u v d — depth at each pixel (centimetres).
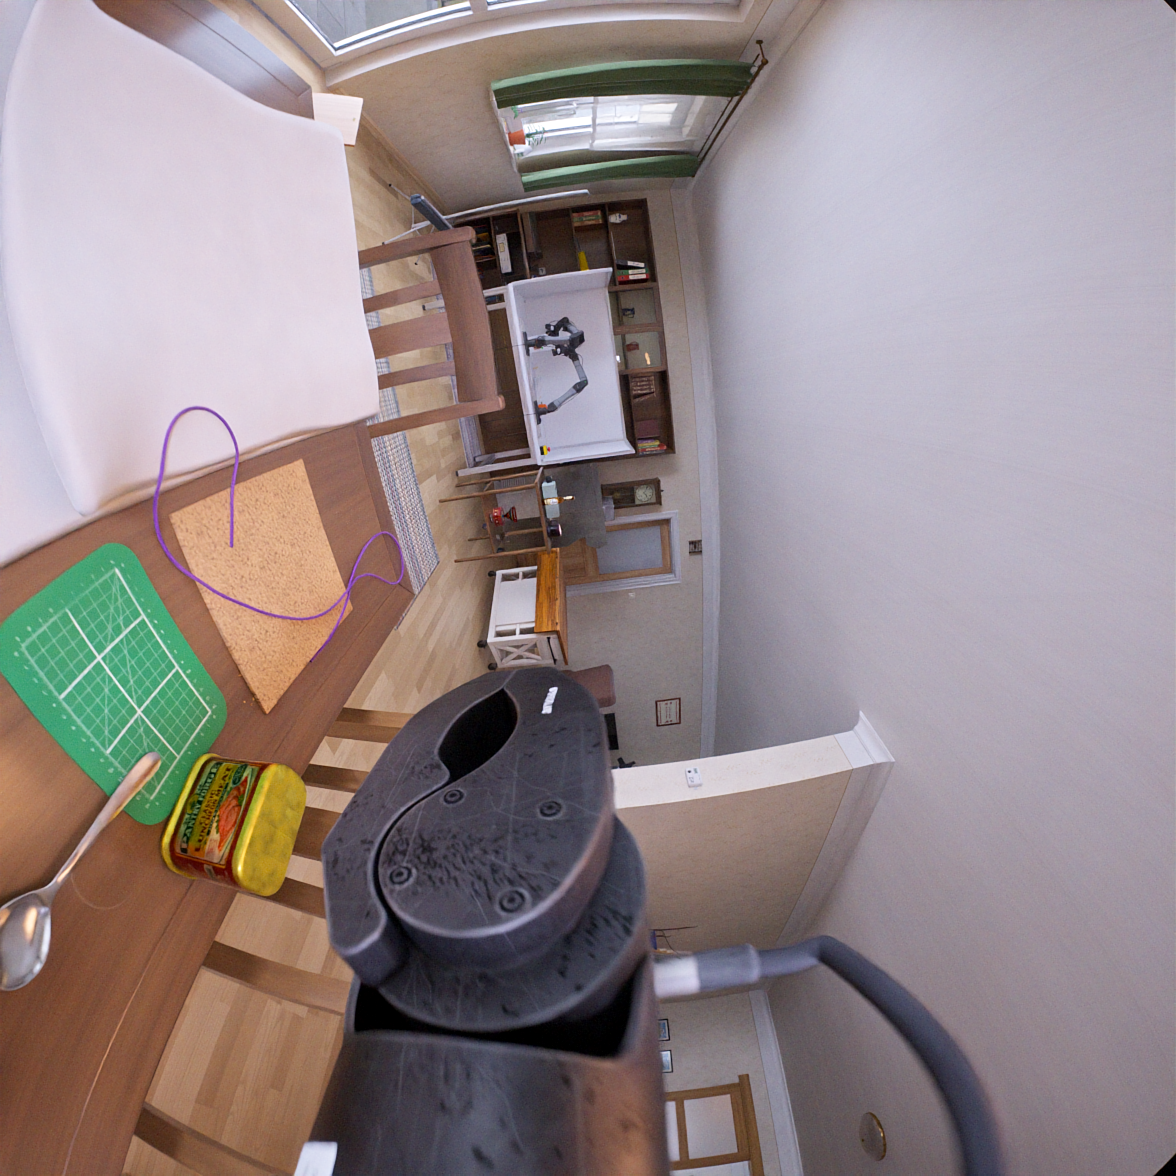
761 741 436.7
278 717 38.7
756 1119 264.6
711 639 607.9
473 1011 5.5
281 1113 62.7
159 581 26.7
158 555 26.7
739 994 406.3
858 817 226.5
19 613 14.9
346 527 56.7
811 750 225.8
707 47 145.2
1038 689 104.7
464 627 332.1
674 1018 395.3
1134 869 54.3
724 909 279.5
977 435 123.1
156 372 23.5
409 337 83.9
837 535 247.0
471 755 13.5
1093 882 67.9
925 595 168.8
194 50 17.4
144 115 15.1
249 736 34.2
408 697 223.4
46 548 17.2
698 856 240.9
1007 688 119.8
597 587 574.1
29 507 15.3
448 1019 5.4
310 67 119.0
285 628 41.5
